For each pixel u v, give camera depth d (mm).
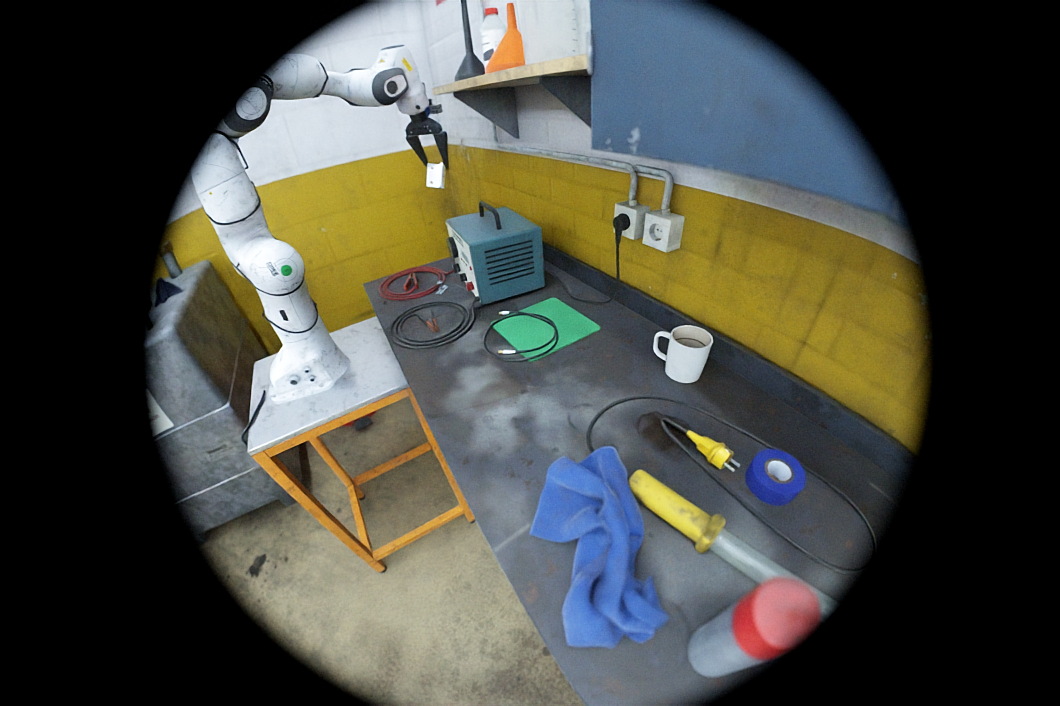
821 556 415
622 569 401
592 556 437
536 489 545
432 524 1244
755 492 500
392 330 941
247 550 1273
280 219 1479
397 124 1541
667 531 476
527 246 944
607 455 542
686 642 364
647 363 763
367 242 1759
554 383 733
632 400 680
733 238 635
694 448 582
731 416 629
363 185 1607
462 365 802
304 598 1137
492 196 1459
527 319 929
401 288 1141
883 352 471
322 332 835
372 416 1874
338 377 883
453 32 1166
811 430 584
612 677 343
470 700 893
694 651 334
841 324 520
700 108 307
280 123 1277
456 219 1045
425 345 871
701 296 756
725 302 708
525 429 641
